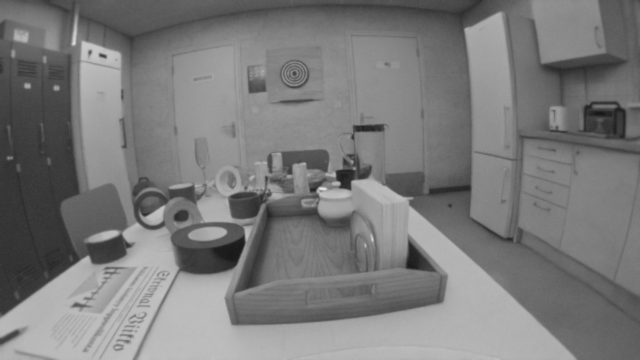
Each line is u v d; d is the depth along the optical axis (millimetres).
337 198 606
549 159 1468
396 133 3419
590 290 1057
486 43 1878
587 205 1126
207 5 2693
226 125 3341
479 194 2311
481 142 2219
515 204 1872
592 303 953
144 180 3445
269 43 3170
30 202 1201
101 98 1893
